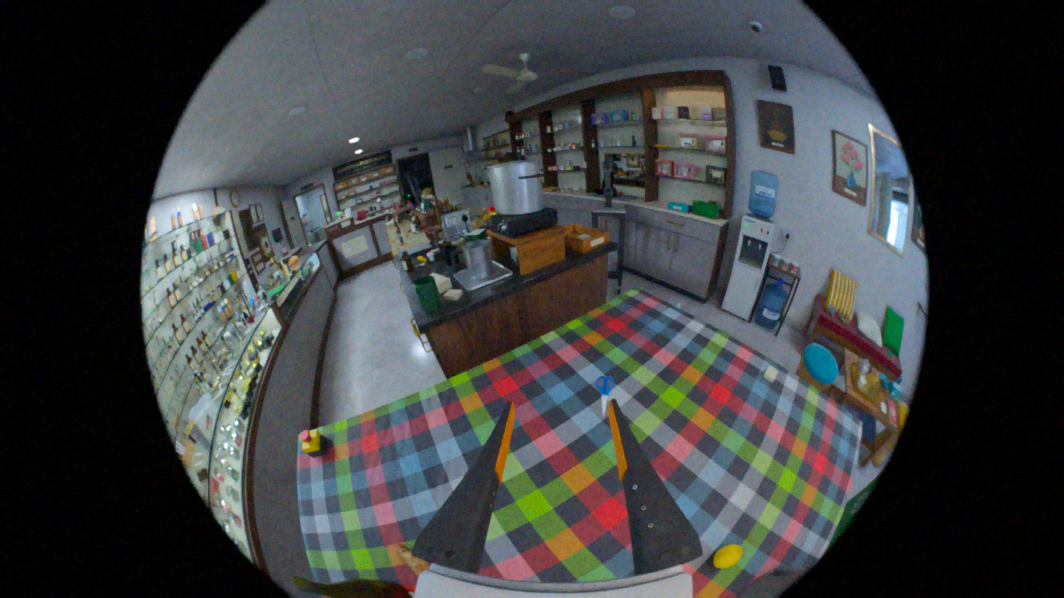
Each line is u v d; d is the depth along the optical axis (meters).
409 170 8.569
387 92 1.791
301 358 1.380
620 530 0.301
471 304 0.782
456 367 0.859
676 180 2.168
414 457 0.484
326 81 0.951
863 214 0.504
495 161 5.078
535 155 3.908
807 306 1.295
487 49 1.441
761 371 0.547
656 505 0.069
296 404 1.017
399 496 0.378
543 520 0.348
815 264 1.143
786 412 0.385
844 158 0.501
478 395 0.672
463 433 0.558
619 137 2.494
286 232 3.619
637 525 0.064
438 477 0.440
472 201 5.818
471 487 0.090
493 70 1.520
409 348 1.969
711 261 1.820
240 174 1.275
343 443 0.482
